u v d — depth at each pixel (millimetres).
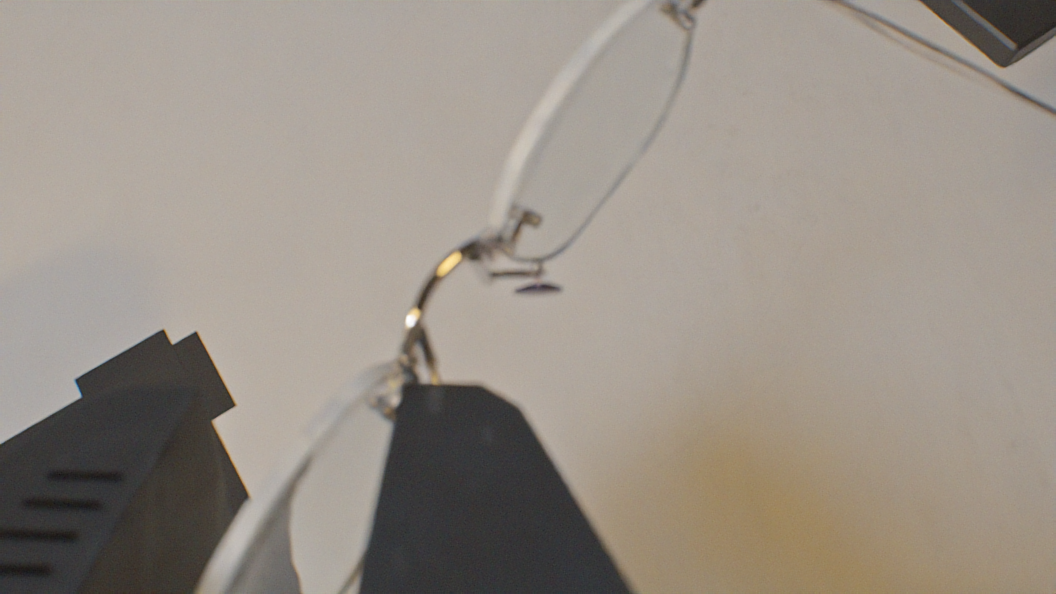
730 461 254
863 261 281
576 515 81
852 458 253
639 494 250
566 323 275
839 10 118
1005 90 116
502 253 112
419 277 285
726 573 240
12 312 284
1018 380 261
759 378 265
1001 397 259
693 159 301
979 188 292
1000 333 268
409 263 287
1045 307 272
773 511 247
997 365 264
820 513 246
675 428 259
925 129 303
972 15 311
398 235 292
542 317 276
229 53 330
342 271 287
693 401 262
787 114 308
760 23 327
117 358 275
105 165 309
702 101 312
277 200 300
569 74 103
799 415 259
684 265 283
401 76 322
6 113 321
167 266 290
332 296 283
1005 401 259
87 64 330
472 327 276
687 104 312
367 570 75
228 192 302
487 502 83
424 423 94
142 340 278
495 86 319
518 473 87
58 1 346
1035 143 299
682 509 248
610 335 273
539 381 267
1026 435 254
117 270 290
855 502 247
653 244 287
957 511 245
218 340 277
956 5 314
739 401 262
